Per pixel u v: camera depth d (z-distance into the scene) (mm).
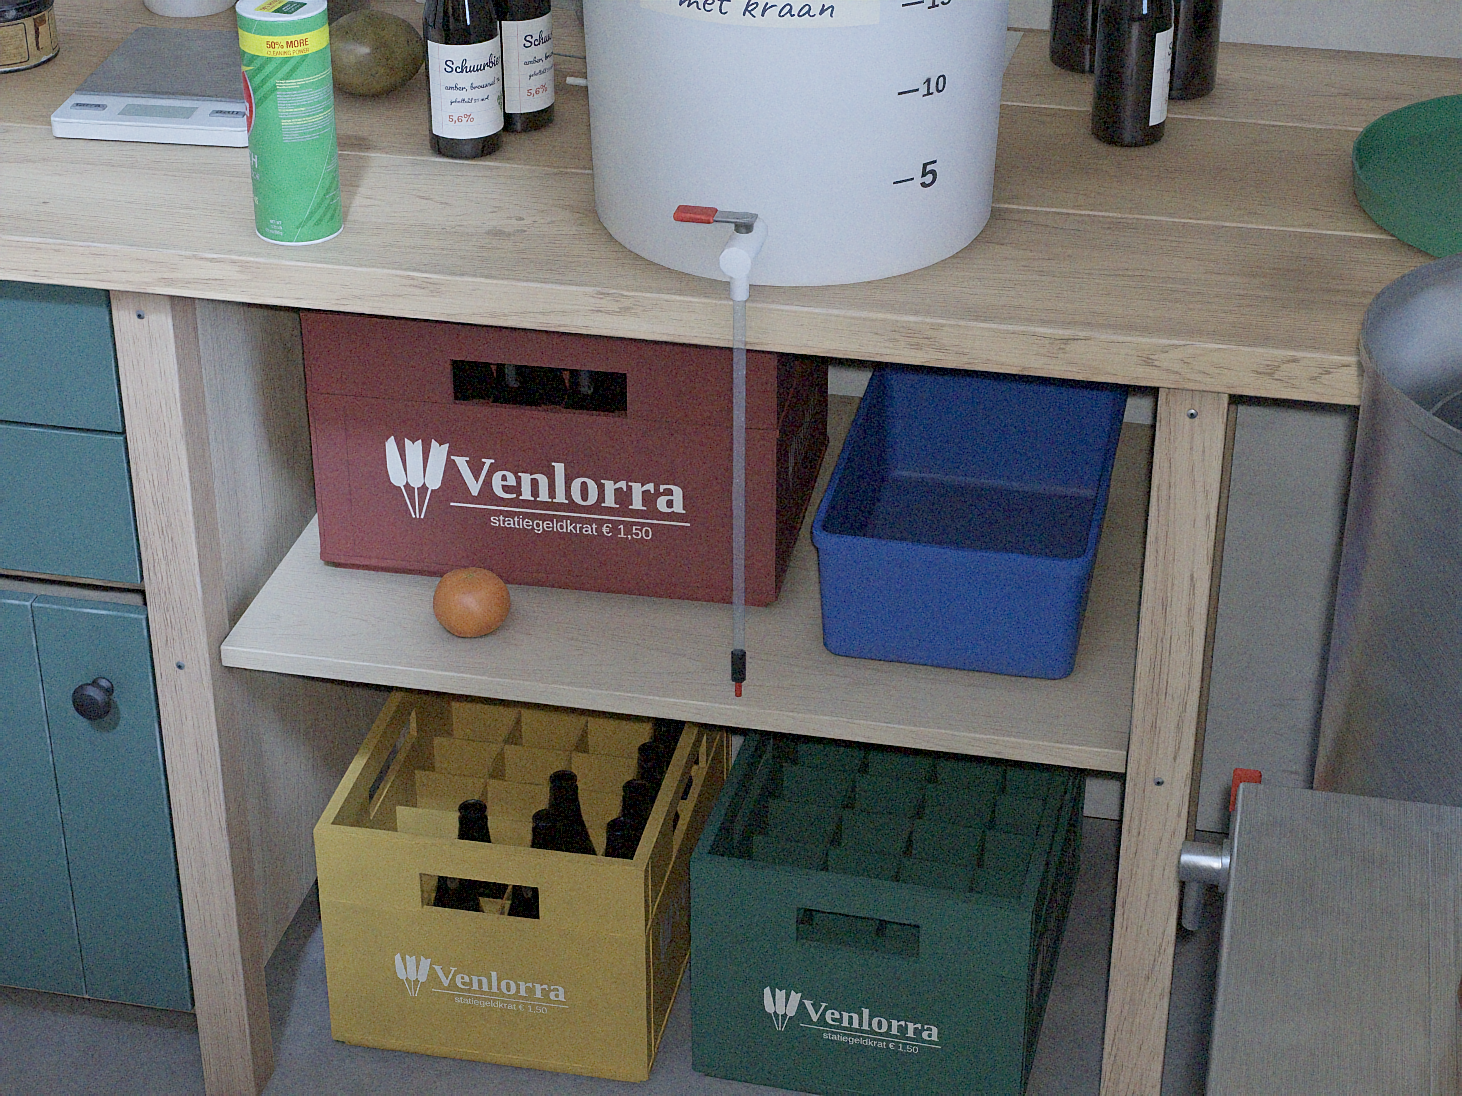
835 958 2452
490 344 2282
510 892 2586
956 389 2520
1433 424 1503
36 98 2365
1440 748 1577
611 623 2344
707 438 2288
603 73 2027
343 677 2300
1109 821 2922
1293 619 2764
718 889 2448
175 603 2275
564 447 2317
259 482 2433
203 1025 2497
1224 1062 1236
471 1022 2552
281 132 2043
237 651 2311
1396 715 1601
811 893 2424
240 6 2029
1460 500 1508
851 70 1937
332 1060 2586
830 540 2230
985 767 2790
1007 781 2791
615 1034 2525
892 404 2538
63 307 2158
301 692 2600
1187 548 2051
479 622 2299
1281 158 2243
